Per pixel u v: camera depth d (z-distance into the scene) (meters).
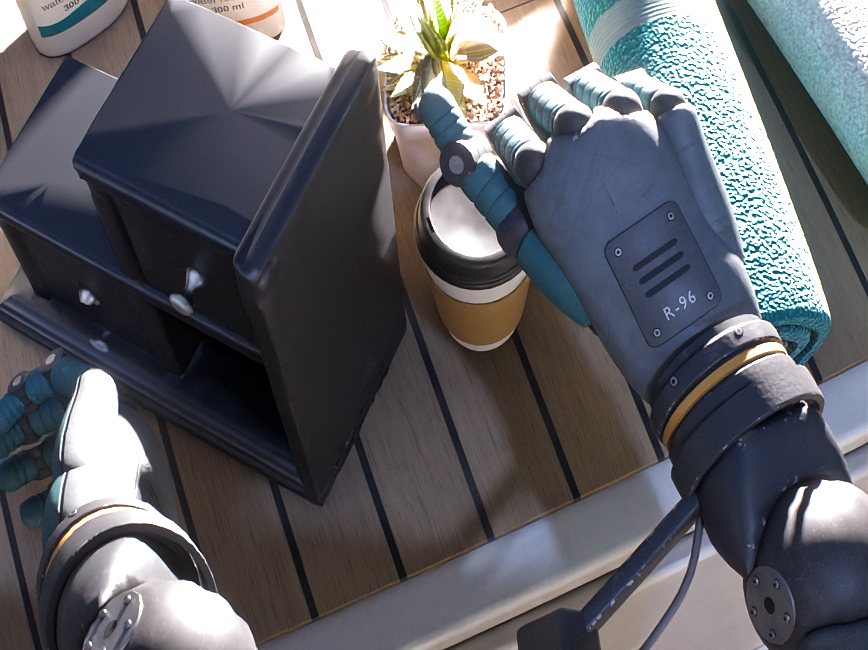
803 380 0.518
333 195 0.616
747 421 0.506
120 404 0.584
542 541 0.769
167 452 0.794
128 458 0.550
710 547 0.833
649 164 0.542
